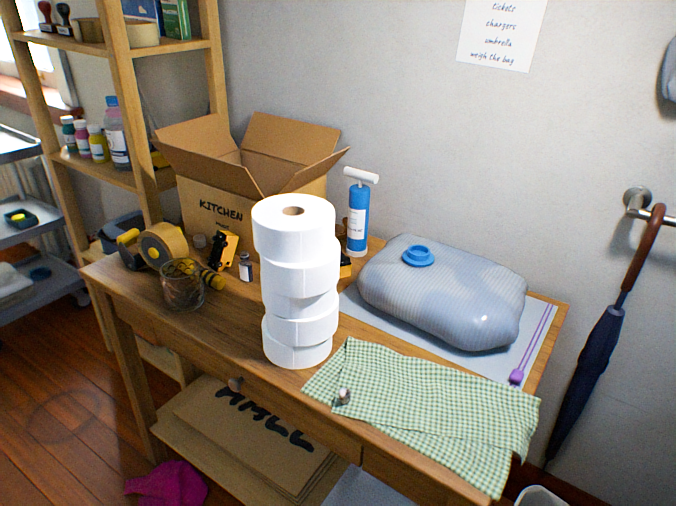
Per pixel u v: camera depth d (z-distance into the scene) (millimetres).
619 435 1119
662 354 978
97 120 1824
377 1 997
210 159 967
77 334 1961
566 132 899
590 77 838
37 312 2075
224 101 1334
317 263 709
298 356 814
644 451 1100
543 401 1201
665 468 1088
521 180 988
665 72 745
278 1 1134
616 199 900
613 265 956
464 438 716
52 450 1498
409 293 893
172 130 1164
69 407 1643
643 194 864
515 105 930
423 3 945
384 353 862
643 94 805
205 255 1144
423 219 1169
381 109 1102
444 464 679
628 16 771
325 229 703
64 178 1489
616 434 1122
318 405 765
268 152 1256
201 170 1044
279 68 1219
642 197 864
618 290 972
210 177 1052
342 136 1199
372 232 1281
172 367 1657
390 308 921
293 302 752
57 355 1858
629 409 1075
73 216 1555
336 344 889
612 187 895
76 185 2167
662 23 750
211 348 873
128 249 1158
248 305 982
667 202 854
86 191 2137
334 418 744
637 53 785
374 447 711
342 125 1184
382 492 1223
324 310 786
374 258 1000
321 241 707
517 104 927
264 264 725
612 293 982
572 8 809
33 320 2028
